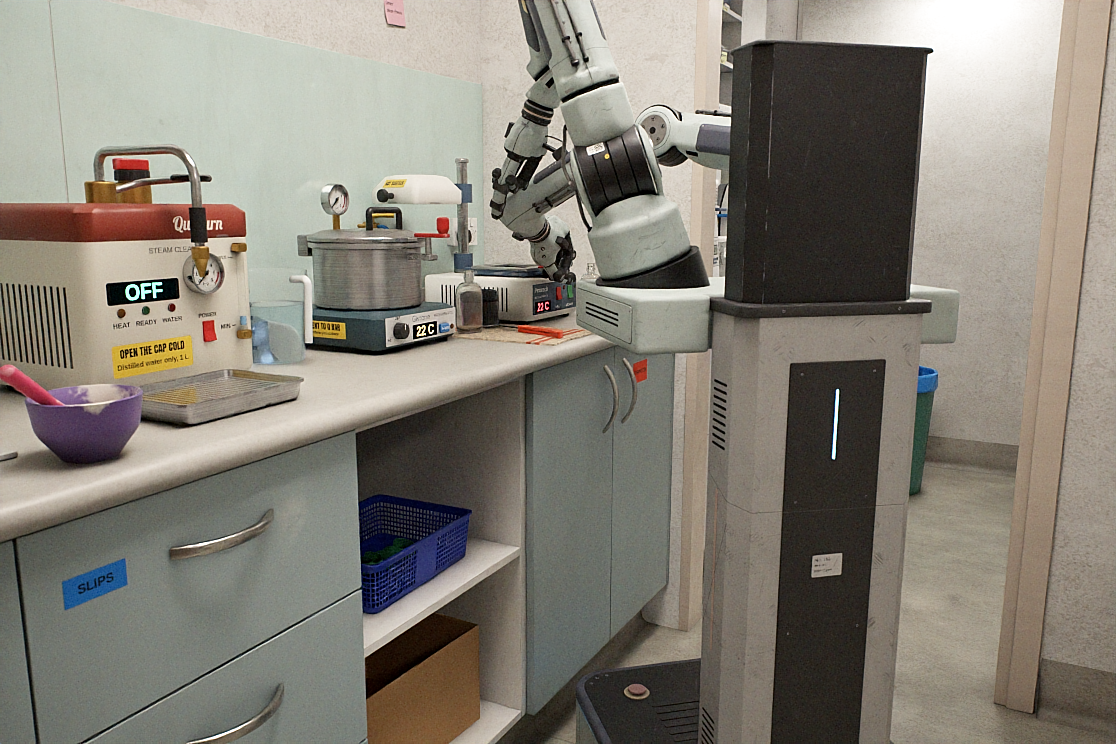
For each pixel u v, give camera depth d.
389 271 1.673
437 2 2.300
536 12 1.323
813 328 1.178
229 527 1.066
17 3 1.370
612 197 1.337
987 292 3.870
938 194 3.898
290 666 1.179
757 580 1.227
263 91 1.812
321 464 1.197
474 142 2.494
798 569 1.237
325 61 1.958
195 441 1.033
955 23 3.763
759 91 1.131
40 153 1.422
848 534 1.246
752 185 1.155
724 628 1.254
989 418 3.947
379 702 1.510
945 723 2.039
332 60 1.976
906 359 1.220
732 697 1.264
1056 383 1.944
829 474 1.221
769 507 1.211
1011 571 2.057
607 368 1.967
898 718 2.058
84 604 0.906
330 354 1.643
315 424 1.152
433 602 1.501
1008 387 3.891
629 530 2.188
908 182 1.191
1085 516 1.972
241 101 1.765
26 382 0.886
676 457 2.409
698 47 2.200
